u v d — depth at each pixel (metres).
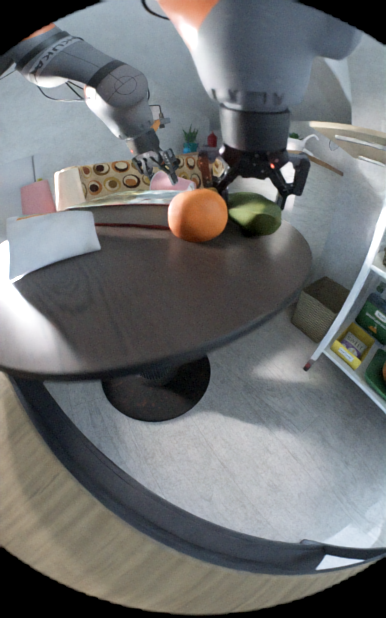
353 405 0.535
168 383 0.622
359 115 0.377
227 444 0.481
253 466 0.419
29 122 0.562
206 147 0.192
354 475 0.315
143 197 0.330
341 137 0.327
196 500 0.338
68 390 0.576
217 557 0.122
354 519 0.169
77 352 0.102
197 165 0.768
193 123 1.190
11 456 0.096
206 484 0.379
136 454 0.440
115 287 0.157
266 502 0.319
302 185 0.199
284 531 0.224
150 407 0.554
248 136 0.139
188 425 0.531
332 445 0.431
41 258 0.181
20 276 0.170
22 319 0.119
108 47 0.326
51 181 0.960
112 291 0.153
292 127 0.719
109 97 0.188
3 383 0.167
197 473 0.407
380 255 0.450
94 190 0.801
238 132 0.139
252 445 0.475
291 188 0.214
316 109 0.560
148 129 0.320
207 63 0.070
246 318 0.132
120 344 0.110
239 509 0.310
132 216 0.295
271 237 0.276
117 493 0.251
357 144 0.332
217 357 0.750
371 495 0.219
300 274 0.187
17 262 0.165
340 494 0.277
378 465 0.306
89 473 0.275
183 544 0.152
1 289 0.152
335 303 0.902
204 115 1.172
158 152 0.366
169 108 1.023
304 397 0.596
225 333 0.121
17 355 0.092
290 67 0.055
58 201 0.348
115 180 0.866
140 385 0.608
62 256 0.197
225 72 0.074
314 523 0.219
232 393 0.625
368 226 0.633
